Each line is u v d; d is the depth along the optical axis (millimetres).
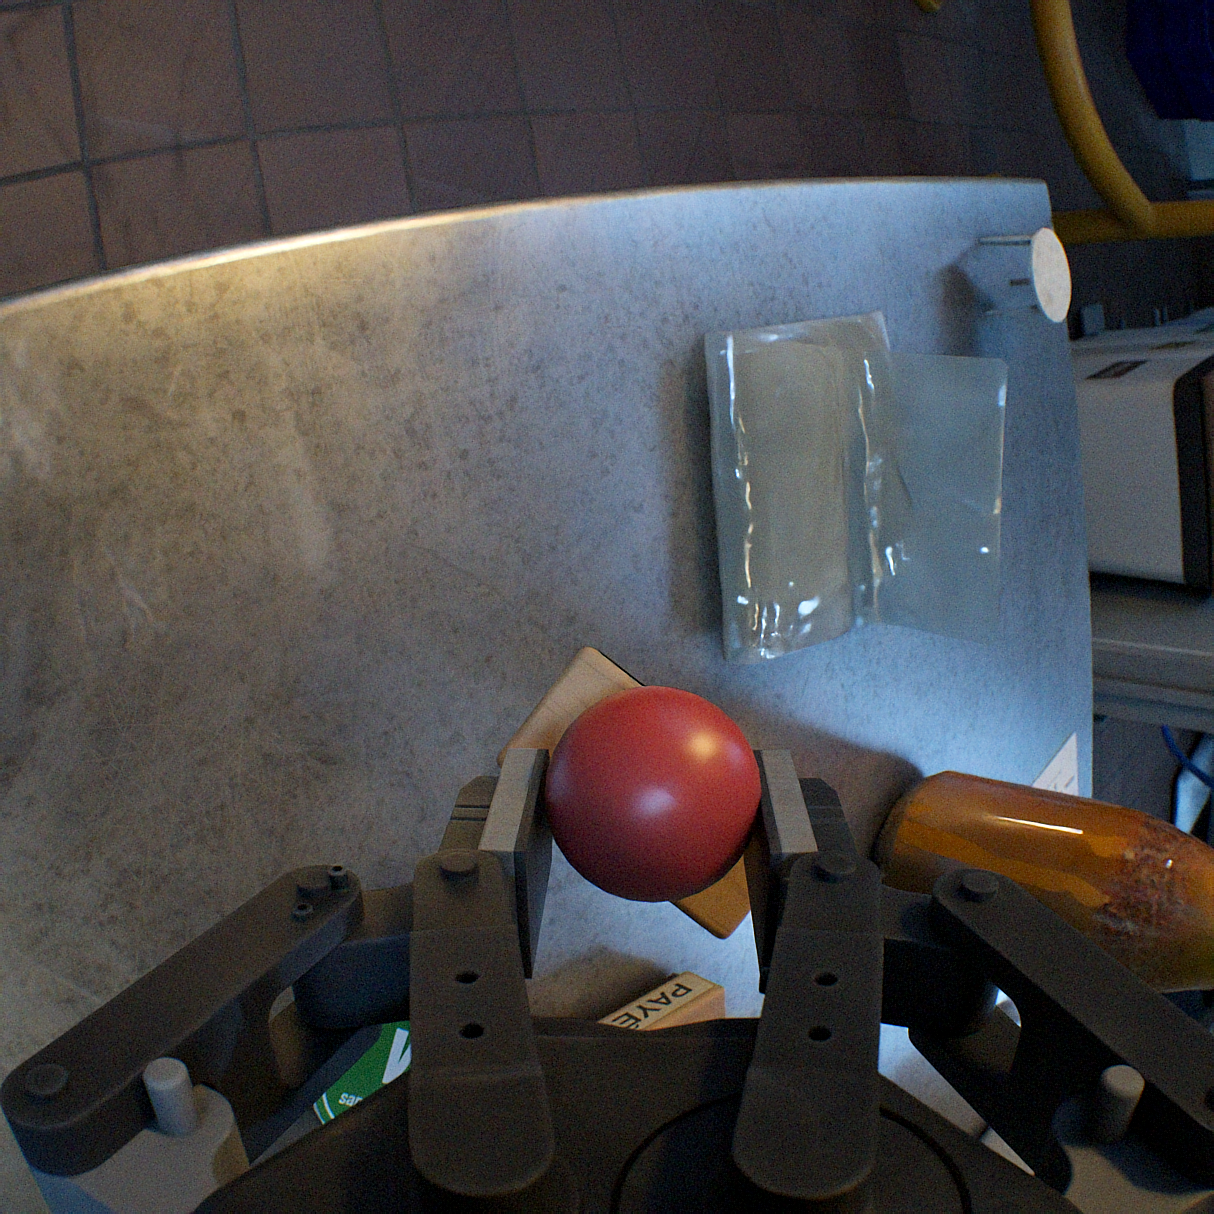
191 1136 93
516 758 169
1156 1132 85
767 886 142
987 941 114
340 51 1129
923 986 125
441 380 252
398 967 128
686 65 1510
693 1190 82
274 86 1080
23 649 190
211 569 217
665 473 305
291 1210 77
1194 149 3355
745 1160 75
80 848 201
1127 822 336
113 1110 88
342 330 232
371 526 243
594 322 282
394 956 128
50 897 196
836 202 350
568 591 285
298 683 234
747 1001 358
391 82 1183
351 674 243
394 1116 90
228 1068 105
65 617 196
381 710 250
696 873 149
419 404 248
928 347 396
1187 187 3258
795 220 335
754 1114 80
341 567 239
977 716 449
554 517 279
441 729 262
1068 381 491
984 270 424
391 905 134
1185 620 1619
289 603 231
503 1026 96
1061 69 1634
